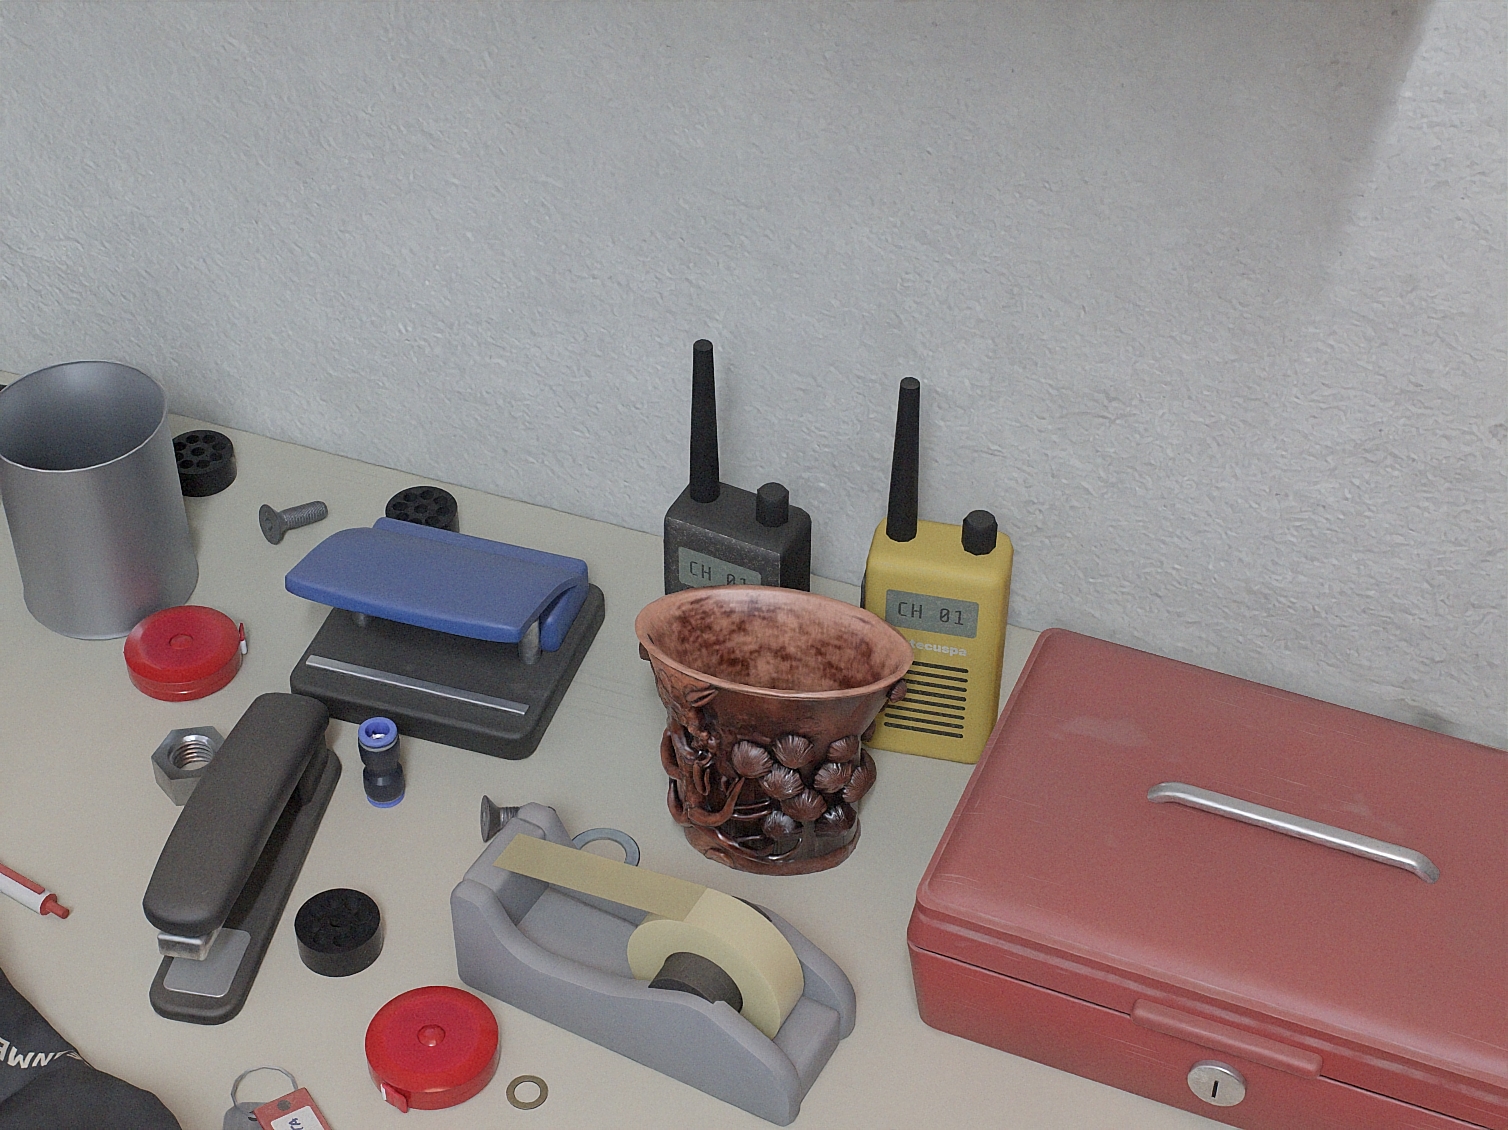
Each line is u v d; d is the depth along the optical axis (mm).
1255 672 1149
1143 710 1014
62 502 1106
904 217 1060
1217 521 1102
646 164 1090
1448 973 915
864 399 1130
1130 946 926
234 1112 962
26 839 1070
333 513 1228
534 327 1172
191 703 1131
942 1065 986
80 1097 919
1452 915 936
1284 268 1010
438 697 1112
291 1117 958
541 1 1056
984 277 1065
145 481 1120
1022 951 939
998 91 1006
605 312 1151
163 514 1140
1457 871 952
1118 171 1009
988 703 1077
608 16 1049
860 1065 985
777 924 975
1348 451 1055
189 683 1122
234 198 1188
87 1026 997
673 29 1042
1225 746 1000
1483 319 993
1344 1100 920
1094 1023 948
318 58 1117
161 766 1079
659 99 1066
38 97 1192
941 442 1129
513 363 1191
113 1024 998
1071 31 977
